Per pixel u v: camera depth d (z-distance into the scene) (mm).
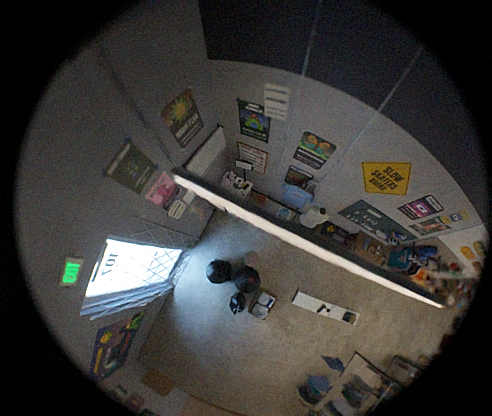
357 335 2531
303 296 2641
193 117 1487
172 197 1871
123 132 836
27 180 251
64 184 526
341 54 633
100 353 938
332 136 1371
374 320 2629
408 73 438
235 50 937
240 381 2189
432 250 1492
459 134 408
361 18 322
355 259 626
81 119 477
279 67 969
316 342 2571
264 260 3301
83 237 778
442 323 1974
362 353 2290
